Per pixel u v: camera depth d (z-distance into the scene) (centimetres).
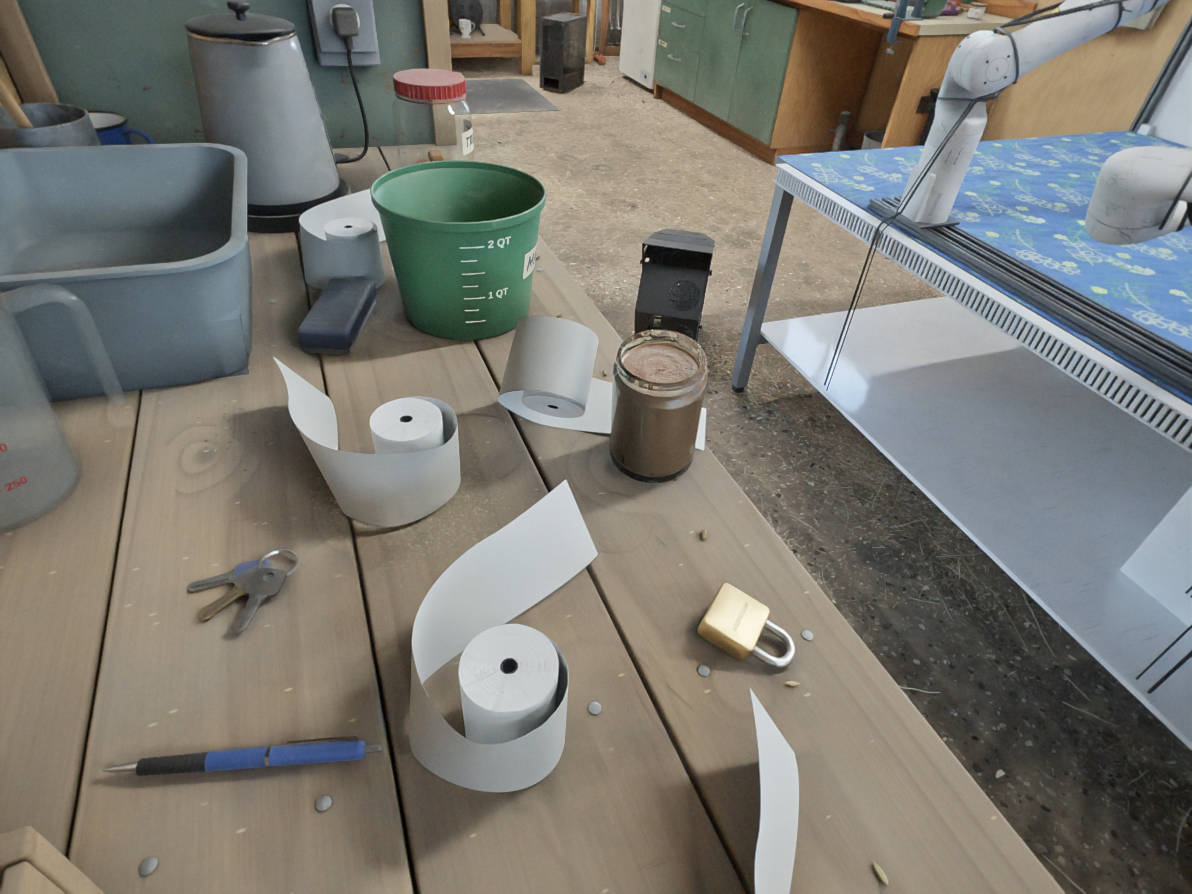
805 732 41.3
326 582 47.6
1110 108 286.6
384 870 34.5
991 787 131.4
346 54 105.9
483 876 34.5
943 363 203.7
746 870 35.4
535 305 79.3
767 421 215.6
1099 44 286.1
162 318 58.3
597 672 43.5
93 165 74.2
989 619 161.7
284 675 42.2
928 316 225.7
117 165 74.9
